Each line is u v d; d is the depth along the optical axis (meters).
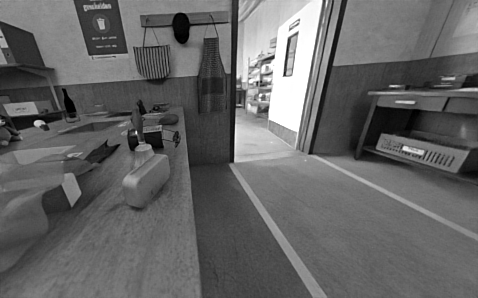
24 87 1.571
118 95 1.673
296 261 0.881
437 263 0.824
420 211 1.138
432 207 1.165
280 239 1.012
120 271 0.164
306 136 2.130
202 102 1.739
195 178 1.774
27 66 1.288
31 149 0.589
